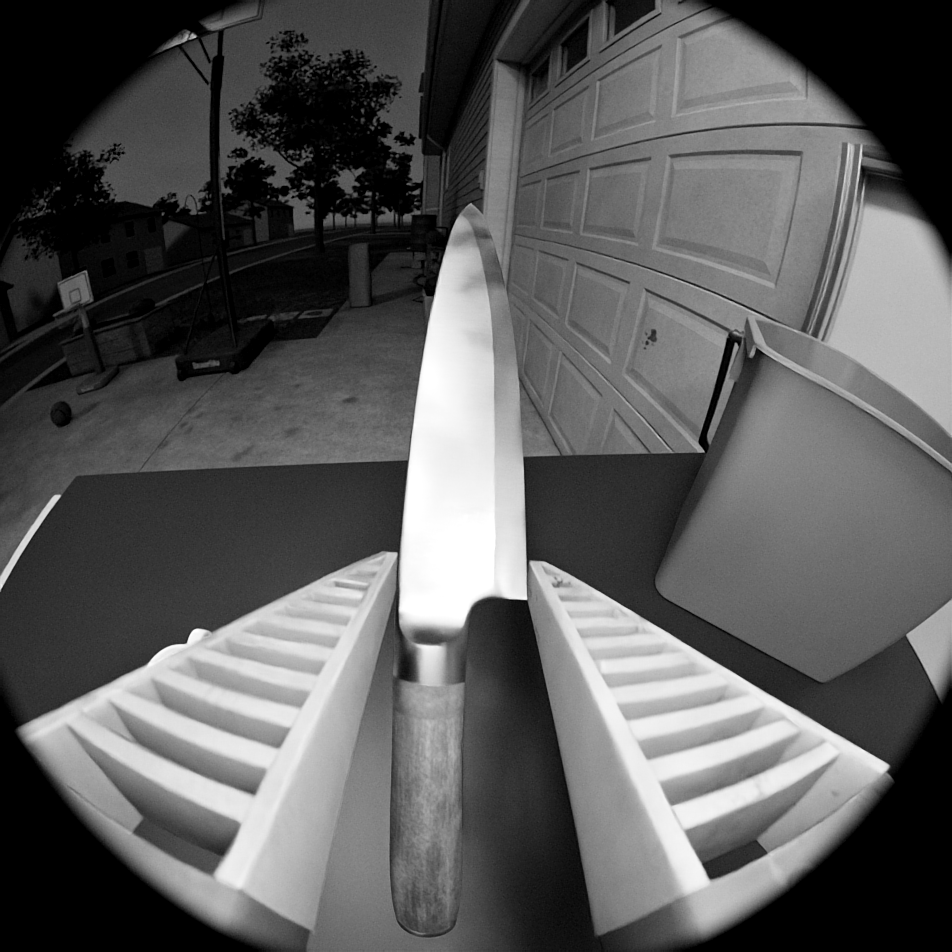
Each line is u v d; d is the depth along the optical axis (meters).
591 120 1.052
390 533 0.383
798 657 0.239
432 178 9.686
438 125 4.899
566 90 1.174
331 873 0.131
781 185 0.418
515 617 0.313
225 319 3.929
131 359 2.874
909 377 0.252
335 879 0.128
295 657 0.053
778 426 0.181
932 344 0.201
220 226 2.197
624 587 0.342
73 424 1.853
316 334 3.230
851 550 0.170
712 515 0.250
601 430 1.390
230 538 0.352
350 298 4.047
